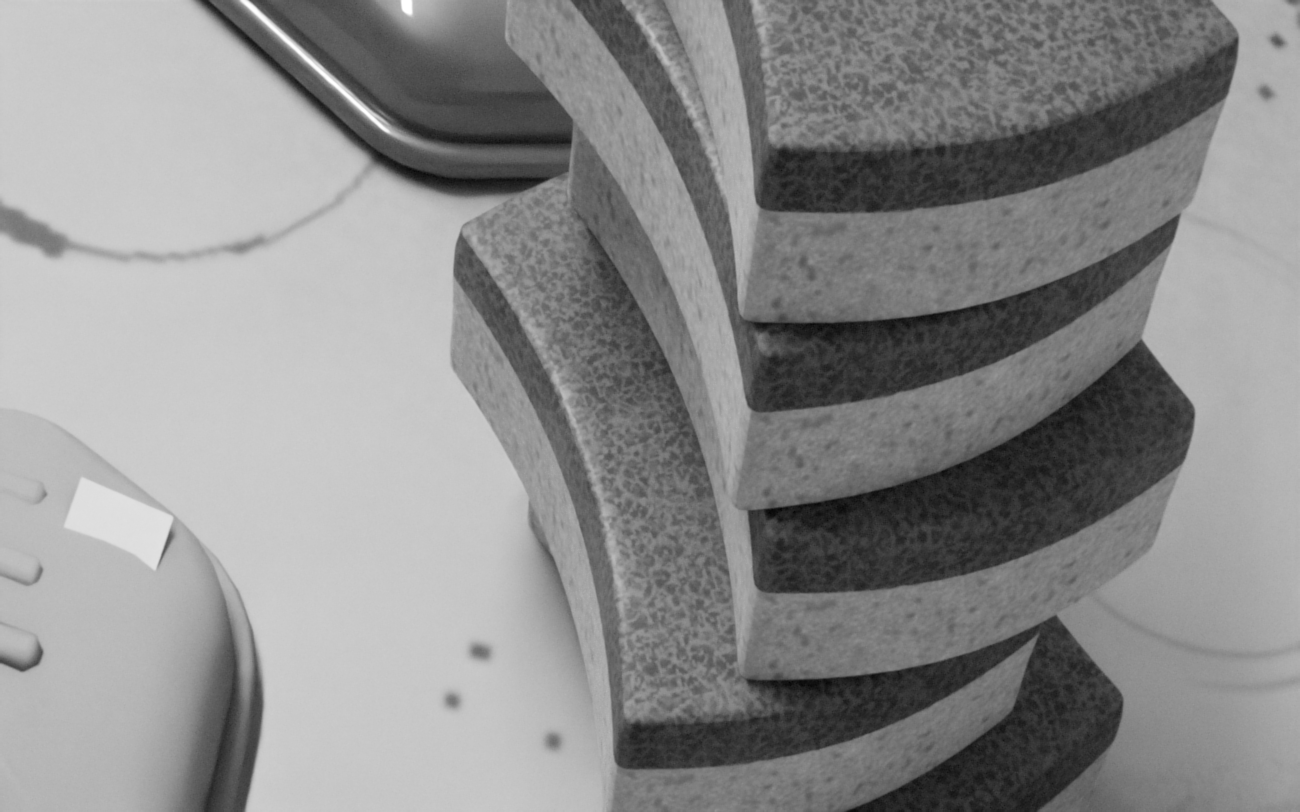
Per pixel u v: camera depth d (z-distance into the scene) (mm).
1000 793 449
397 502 497
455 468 502
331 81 534
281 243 522
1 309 507
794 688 421
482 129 529
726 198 394
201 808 450
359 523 493
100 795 433
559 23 427
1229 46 382
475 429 506
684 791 427
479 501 499
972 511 406
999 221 378
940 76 372
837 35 373
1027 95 372
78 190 523
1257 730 494
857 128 365
